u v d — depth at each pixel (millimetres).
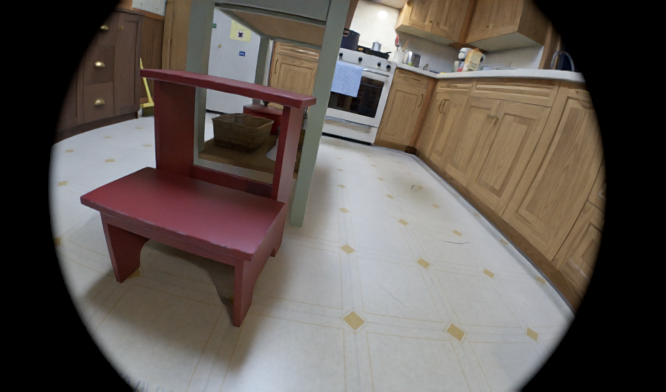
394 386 477
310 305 637
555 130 1011
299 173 872
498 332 659
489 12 2128
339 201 1262
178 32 2344
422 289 784
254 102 1522
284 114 524
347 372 491
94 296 482
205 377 415
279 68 2477
